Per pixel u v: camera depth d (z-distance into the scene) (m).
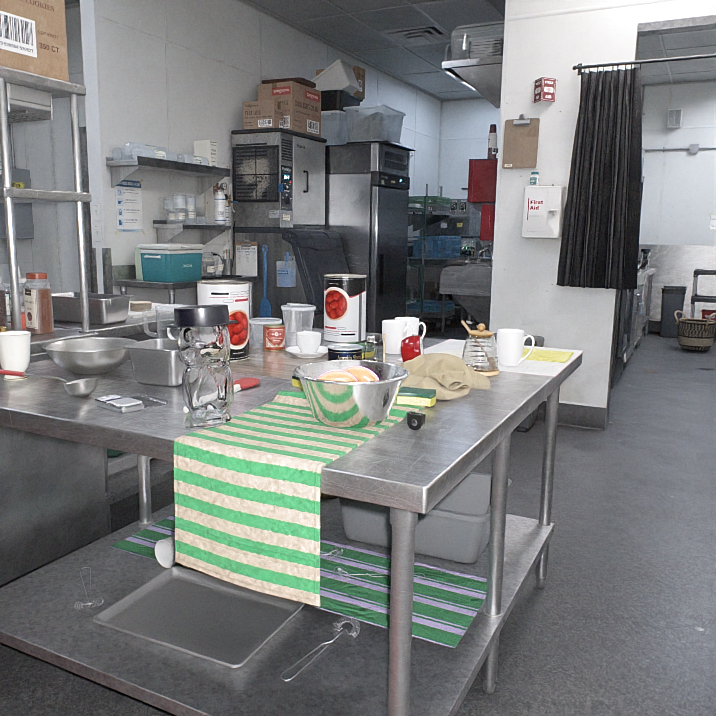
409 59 7.785
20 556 2.207
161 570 2.099
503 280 4.708
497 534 1.835
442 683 1.592
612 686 1.967
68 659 1.665
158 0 5.004
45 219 6.429
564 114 4.375
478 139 9.976
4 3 2.051
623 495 3.415
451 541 2.156
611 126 4.180
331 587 2.012
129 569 2.102
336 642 1.745
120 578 2.047
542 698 1.911
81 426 1.434
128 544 2.266
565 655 2.108
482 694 1.924
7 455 2.130
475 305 4.897
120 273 4.892
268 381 1.849
